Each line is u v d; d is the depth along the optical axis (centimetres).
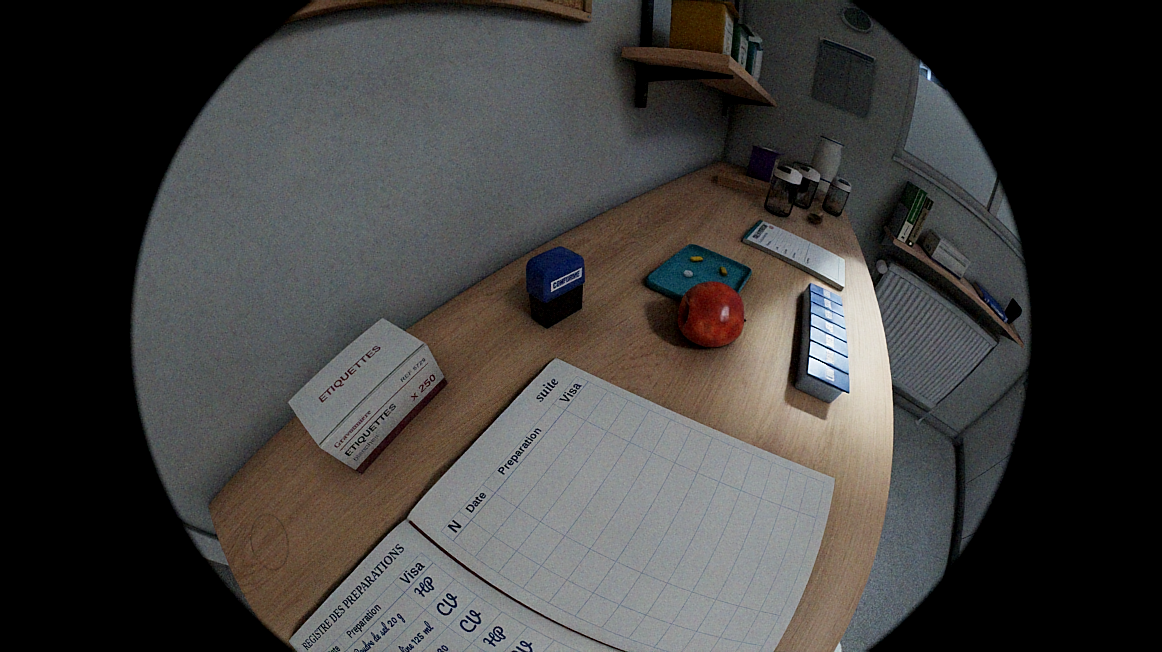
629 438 23.1
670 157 70.4
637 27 33.2
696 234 52.1
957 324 69.0
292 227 17.5
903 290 85.0
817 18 41.4
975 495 47.2
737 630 11.3
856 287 43.8
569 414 24.6
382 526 17.6
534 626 12.6
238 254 13.9
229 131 8.0
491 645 11.0
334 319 25.0
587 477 20.7
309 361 23.9
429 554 15.7
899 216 70.3
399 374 21.9
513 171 35.2
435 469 21.9
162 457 7.7
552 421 24.1
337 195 19.7
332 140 16.3
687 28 29.3
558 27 24.6
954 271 59.0
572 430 23.6
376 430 21.1
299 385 23.6
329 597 10.8
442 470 21.9
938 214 61.0
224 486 14.9
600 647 11.6
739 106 92.1
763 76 76.3
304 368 23.6
